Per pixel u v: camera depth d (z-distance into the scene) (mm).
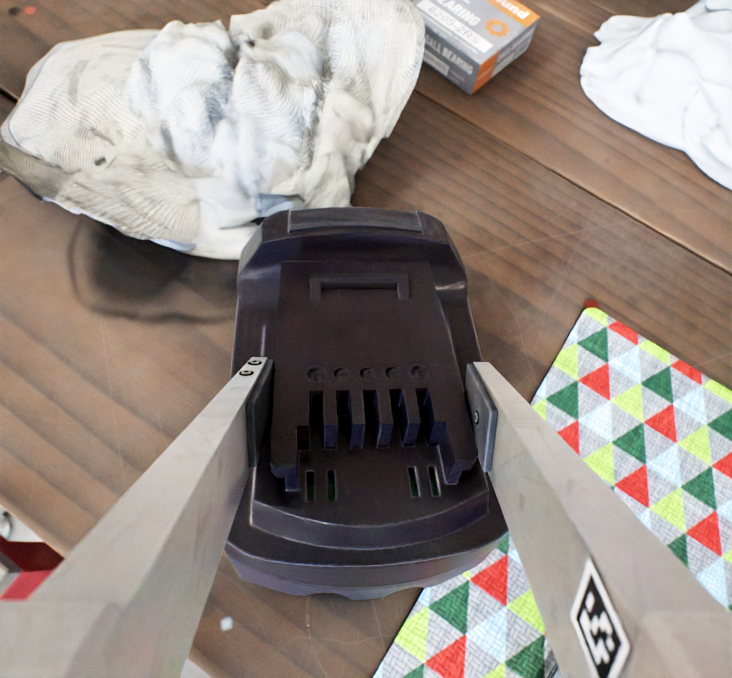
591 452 227
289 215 194
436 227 198
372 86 259
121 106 268
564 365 241
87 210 228
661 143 302
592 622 76
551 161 289
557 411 232
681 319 258
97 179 252
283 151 246
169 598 79
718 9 300
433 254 194
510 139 292
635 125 304
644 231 277
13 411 211
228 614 192
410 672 189
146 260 241
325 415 147
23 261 236
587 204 280
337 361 160
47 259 238
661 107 302
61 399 215
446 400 153
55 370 219
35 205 248
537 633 198
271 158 246
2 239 240
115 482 205
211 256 244
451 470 144
